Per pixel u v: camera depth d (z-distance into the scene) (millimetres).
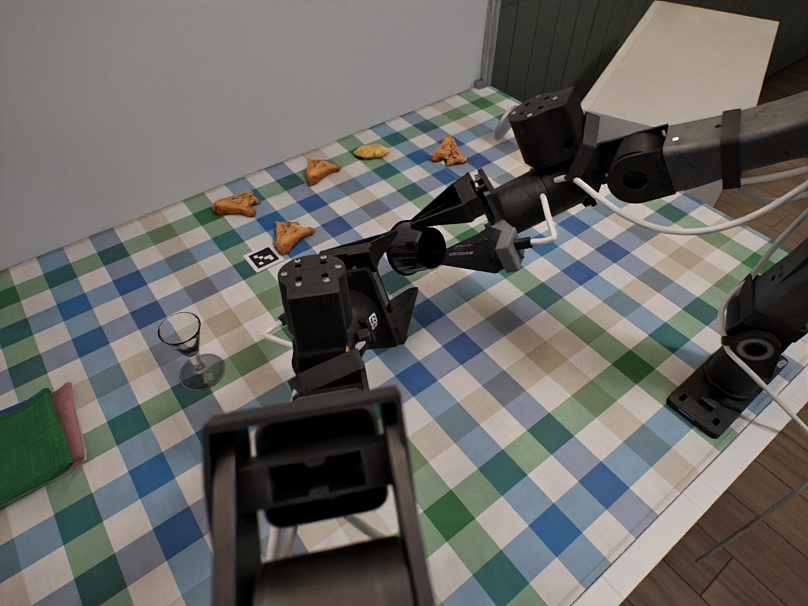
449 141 1091
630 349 765
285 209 979
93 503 617
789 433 1485
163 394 715
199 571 569
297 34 938
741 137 481
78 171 852
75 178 855
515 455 657
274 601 184
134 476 639
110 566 572
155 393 716
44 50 729
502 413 696
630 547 588
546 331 787
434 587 558
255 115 982
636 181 565
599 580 565
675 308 817
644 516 607
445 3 1092
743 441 673
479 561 575
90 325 795
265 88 962
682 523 605
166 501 619
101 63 780
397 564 194
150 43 804
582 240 922
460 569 570
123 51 788
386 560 196
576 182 574
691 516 610
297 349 460
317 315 442
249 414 215
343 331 457
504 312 812
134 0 758
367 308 551
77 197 875
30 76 737
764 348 623
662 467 646
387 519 605
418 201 995
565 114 542
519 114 577
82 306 820
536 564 573
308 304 435
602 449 662
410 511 202
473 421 688
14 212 830
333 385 489
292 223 923
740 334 621
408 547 194
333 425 325
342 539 590
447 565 573
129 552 581
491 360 752
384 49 1068
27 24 701
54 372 739
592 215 967
